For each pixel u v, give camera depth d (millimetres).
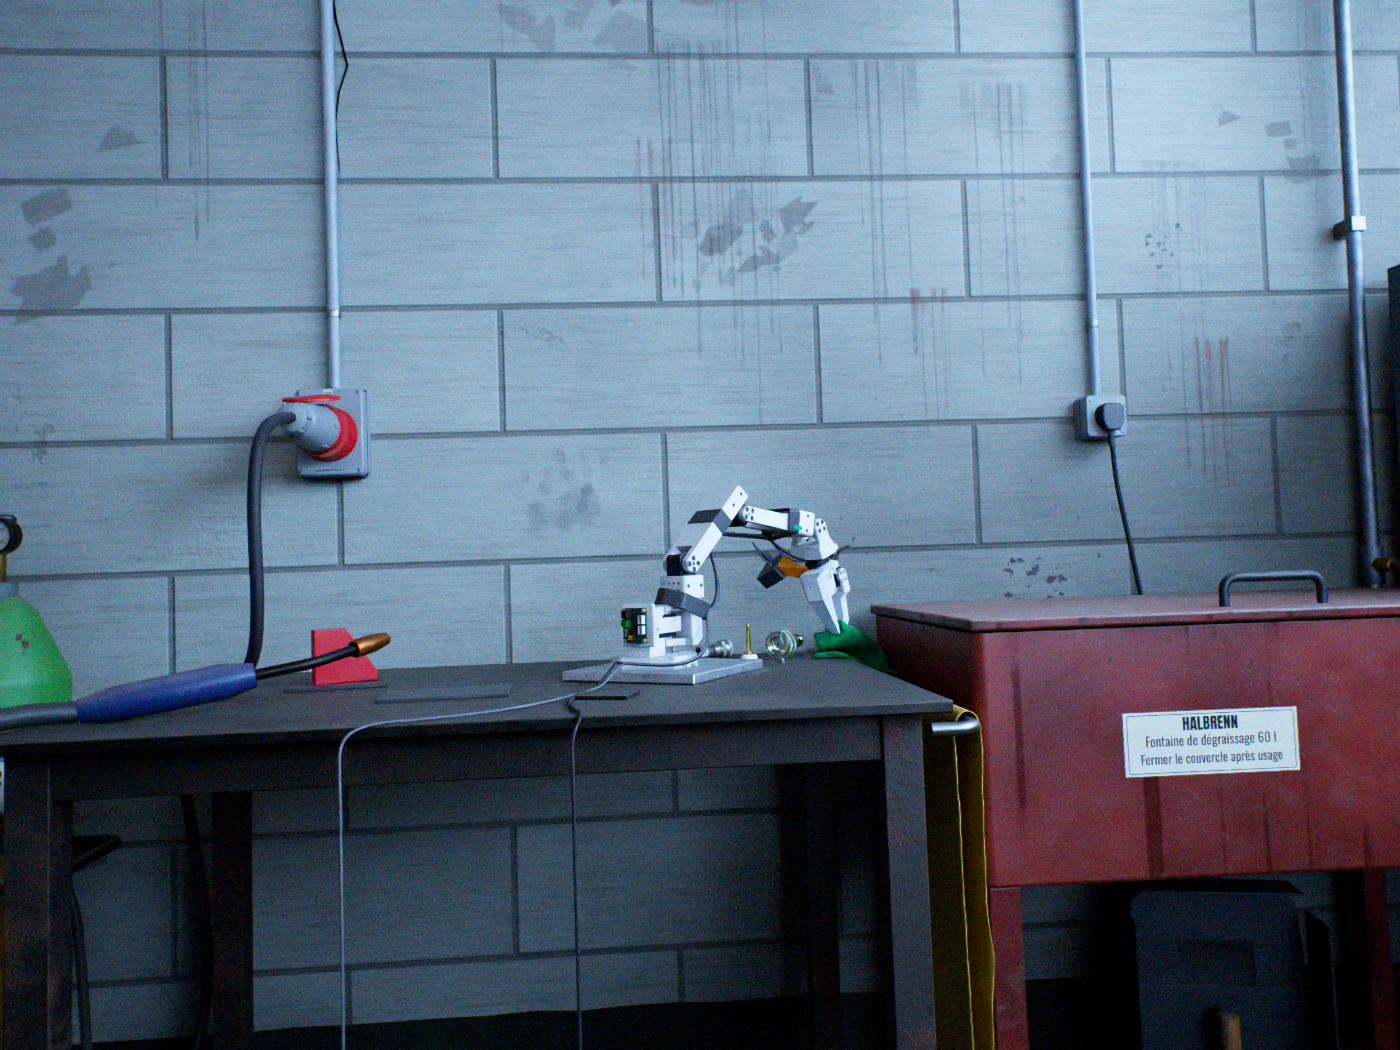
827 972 1491
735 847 1631
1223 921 1507
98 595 1581
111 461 1591
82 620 1577
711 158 1679
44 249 1598
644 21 1681
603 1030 1604
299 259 1625
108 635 1579
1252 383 1726
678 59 1682
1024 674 1164
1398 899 1704
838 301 1683
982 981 1125
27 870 967
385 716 1018
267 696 1230
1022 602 1520
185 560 1592
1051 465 1696
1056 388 1702
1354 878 1632
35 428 1585
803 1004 1627
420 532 1619
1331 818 1181
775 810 1638
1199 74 1744
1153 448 1709
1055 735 1163
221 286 1614
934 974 1199
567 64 1669
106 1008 1555
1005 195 1711
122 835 1567
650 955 1615
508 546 1627
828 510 1666
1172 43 1743
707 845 1628
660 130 1675
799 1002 1627
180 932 1567
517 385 1640
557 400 1643
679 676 1199
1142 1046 1446
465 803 1605
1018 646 1165
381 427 1622
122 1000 1557
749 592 1651
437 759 1002
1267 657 1185
